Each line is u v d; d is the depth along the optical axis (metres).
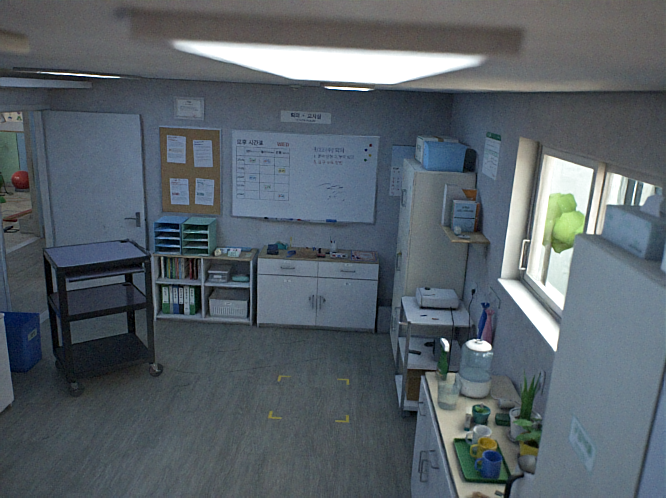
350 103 5.547
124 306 4.362
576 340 1.527
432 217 4.418
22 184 11.872
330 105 5.556
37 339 4.783
